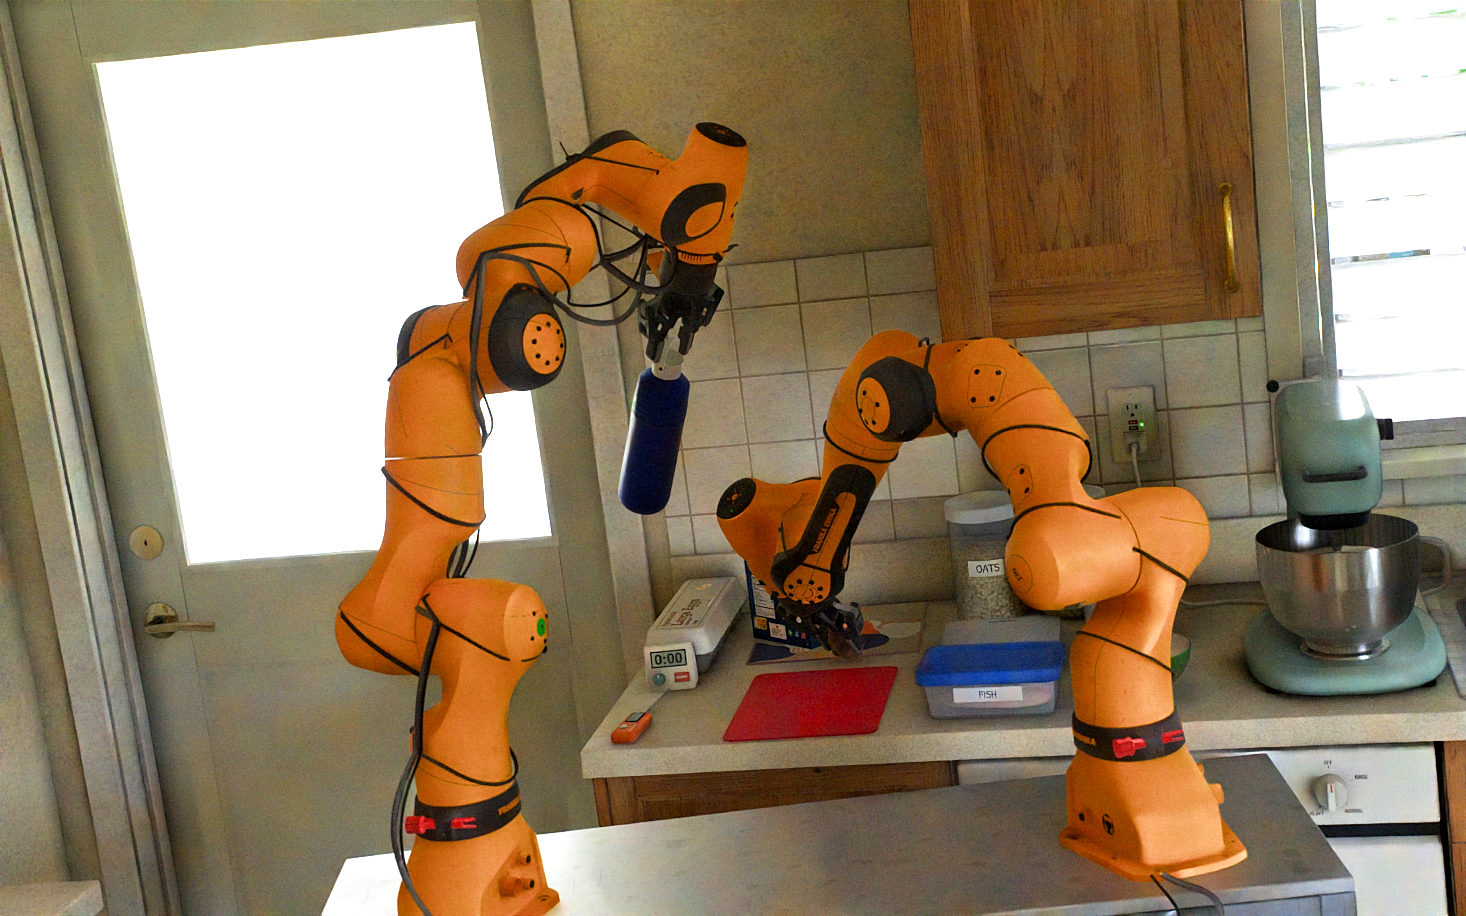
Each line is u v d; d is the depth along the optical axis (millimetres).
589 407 3556
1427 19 3221
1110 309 3053
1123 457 3414
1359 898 2905
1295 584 2865
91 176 3744
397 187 3667
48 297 3754
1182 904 2407
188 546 3885
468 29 3585
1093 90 2992
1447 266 3337
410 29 3603
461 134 3626
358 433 3779
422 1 3572
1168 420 3393
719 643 3385
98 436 3850
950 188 3056
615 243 3500
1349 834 2917
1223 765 2749
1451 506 3332
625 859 2684
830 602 3175
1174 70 2973
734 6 3382
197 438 3836
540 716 3819
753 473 3535
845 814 2737
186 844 3998
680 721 3094
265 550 3860
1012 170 3036
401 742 3879
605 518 3593
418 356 2575
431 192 3658
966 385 2607
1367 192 3371
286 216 3715
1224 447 3387
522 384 2532
